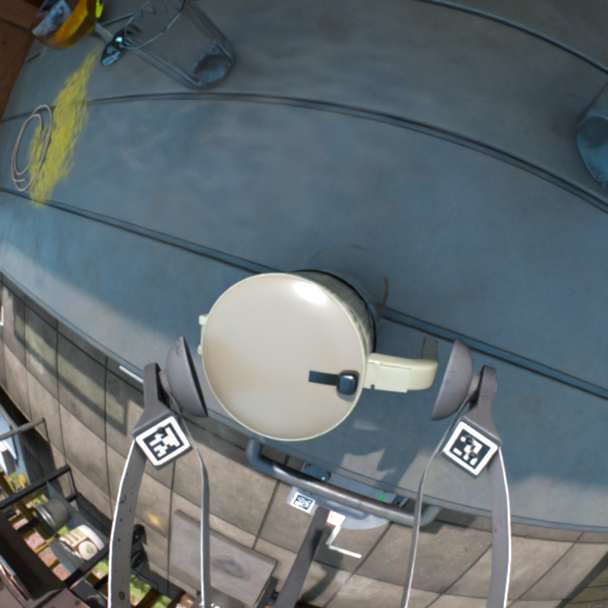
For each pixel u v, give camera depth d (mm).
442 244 224
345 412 133
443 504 250
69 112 322
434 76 205
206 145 266
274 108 245
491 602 55
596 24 137
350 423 260
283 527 1048
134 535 1225
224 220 269
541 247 201
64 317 353
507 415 222
